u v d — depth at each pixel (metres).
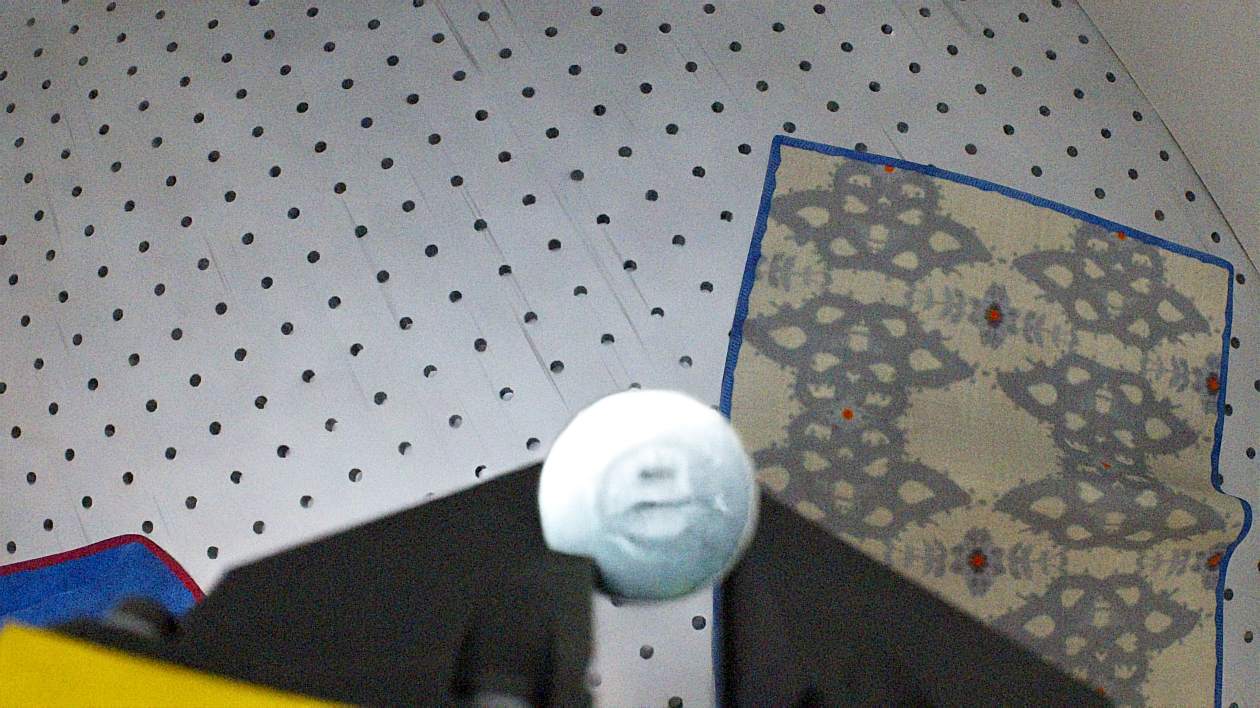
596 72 0.472
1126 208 0.462
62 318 0.441
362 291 0.446
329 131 0.463
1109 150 0.469
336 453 0.429
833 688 0.078
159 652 0.062
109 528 0.419
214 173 0.458
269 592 0.075
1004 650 0.091
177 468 0.426
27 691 0.054
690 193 0.459
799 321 0.444
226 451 0.428
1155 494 0.401
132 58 0.473
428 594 0.081
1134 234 0.457
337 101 0.467
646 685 0.410
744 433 0.433
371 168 0.459
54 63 0.473
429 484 0.427
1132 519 0.403
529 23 0.478
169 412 0.432
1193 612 0.416
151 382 0.435
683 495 0.096
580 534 0.096
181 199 0.455
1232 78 0.408
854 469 0.428
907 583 0.104
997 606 0.417
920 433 0.428
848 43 0.479
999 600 0.418
